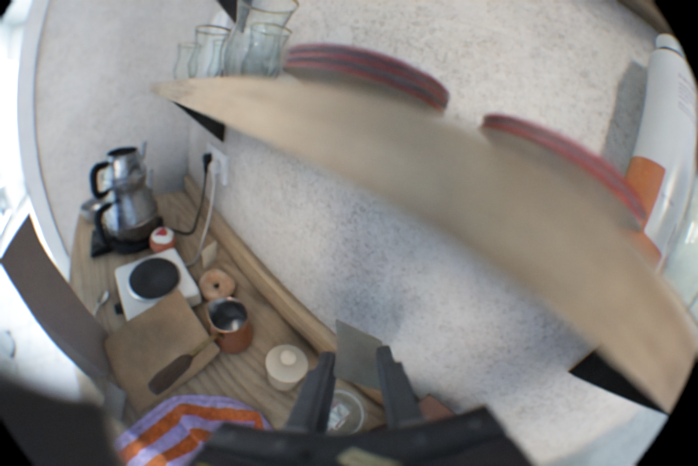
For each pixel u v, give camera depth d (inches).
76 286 10.11
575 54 2.85
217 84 3.28
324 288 14.23
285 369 10.96
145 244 17.45
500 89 5.51
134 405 6.41
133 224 15.79
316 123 2.03
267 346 14.44
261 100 2.50
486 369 7.83
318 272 14.22
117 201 14.24
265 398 10.90
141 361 8.93
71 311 5.77
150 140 22.81
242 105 2.82
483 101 6.10
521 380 6.46
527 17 3.51
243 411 9.19
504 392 7.09
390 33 7.38
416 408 2.86
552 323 5.53
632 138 2.13
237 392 10.63
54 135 10.13
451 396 9.38
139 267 13.30
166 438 5.81
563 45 3.05
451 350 9.08
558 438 3.78
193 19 17.16
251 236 19.26
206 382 10.38
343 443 1.99
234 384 11.04
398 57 7.60
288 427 2.68
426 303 9.63
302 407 3.36
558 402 4.65
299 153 2.27
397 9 6.69
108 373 6.97
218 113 3.41
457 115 6.92
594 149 3.60
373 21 7.60
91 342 6.65
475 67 5.82
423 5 5.94
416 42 6.87
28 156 7.19
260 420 8.83
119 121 17.68
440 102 4.01
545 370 5.57
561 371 4.92
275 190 15.18
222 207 22.58
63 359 15.66
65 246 15.93
